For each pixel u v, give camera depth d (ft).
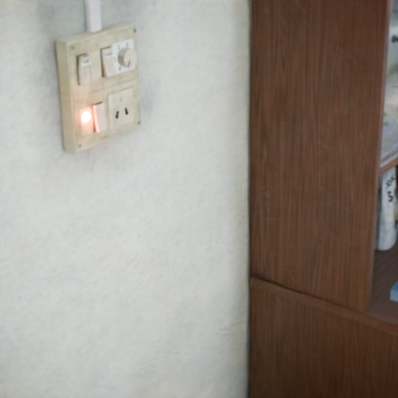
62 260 5.045
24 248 4.780
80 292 5.235
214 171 6.066
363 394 6.394
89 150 5.013
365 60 5.505
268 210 6.379
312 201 6.111
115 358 5.658
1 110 4.428
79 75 4.660
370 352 6.230
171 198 5.742
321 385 6.616
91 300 5.333
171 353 6.161
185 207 5.890
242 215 6.489
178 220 5.861
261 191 6.361
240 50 5.979
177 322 6.131
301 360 6.658
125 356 5.739
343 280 6.169
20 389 5.013
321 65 5.711
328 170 5.945
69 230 5.033
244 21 5.938
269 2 5.798
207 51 5.686
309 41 5.708
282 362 6.786
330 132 5.836
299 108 5.925
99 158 5.096
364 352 6.263
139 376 5.917
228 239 6.412
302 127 5.961
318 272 6.282
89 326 5.375
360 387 6.390
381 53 5.422
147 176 5.489
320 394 6.652
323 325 6.414
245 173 6.389
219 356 6.694
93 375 5.518
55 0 4.546
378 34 5.392
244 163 6.347
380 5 5.322
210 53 5.716
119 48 4.871
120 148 5.223
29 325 4.951
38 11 4.472
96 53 4.732
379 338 6.141
